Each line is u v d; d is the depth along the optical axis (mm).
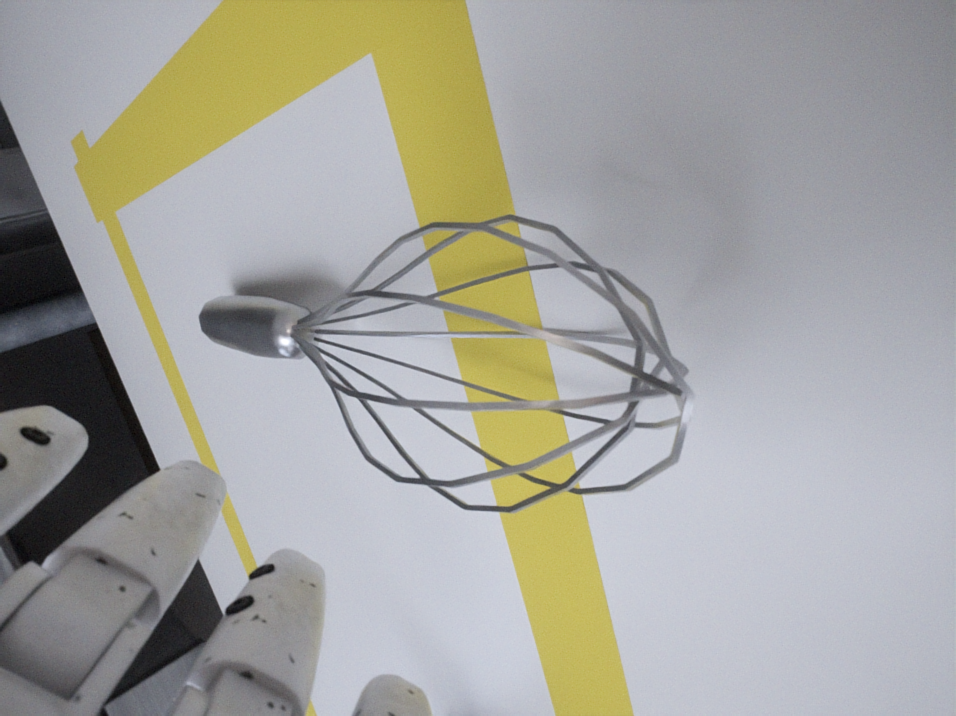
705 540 145
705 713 167
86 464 1293
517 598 214
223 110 238
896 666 122
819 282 106
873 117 92
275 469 351
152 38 260
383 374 224
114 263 441
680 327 129
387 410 232
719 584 147
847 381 109
